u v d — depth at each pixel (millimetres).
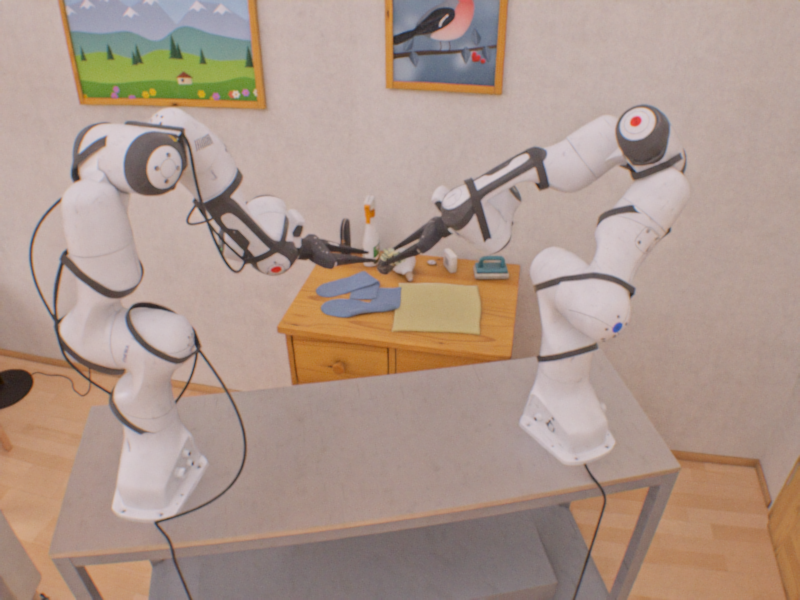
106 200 948
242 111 1945
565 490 1240
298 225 1412
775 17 1495
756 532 2044
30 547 1981
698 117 1677
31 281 2553
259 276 2282
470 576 1603
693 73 1618
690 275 1937
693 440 2291
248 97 1900
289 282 2269
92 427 1369
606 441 1331
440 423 1396
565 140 1295
